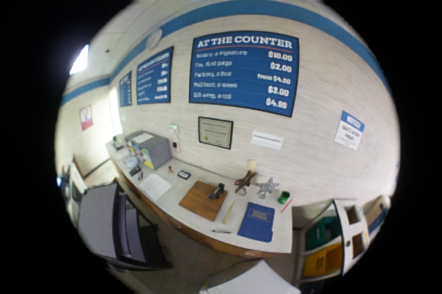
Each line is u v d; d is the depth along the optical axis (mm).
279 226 563
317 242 593
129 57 780
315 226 826
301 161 711
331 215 741
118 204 438
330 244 390
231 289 189
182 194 774
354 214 442
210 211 659
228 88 667
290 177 803
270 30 373
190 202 702
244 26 407
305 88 495
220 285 216
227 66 595
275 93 580
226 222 608
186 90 782
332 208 701
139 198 1287
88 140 1096
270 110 640
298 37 326
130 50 711
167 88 819
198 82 710
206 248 941
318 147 614
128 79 960
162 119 1020
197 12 371
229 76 625
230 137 820
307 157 680
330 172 635
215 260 795
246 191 872
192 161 1118
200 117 832
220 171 1037
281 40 386
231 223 603
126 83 1012
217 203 726
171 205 661
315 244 601
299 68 450
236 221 618
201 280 491
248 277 269
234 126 788
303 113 572
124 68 911
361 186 472
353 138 435
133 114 1231
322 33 199
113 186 477
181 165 1101
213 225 579
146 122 1159
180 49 614
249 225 586
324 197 745
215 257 835
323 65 356
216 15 382
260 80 575
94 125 1257
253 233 531
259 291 153
